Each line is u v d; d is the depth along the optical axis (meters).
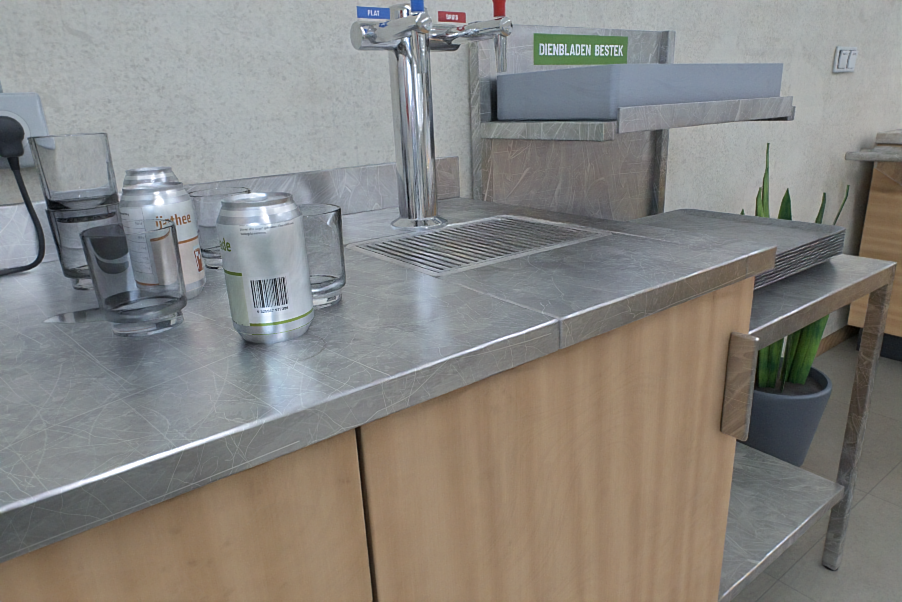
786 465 1.421
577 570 0.653
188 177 0.910
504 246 0.792
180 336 0.513
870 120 2.334
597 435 0.620
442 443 0.491
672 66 1.022
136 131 0.855
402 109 0.859
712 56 1.632
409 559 0.497
